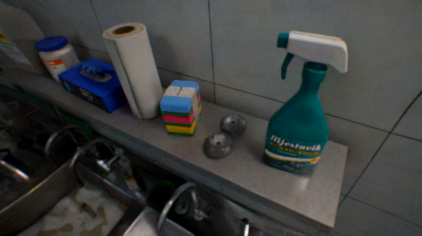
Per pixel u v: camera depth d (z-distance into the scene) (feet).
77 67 2.092
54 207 4.181
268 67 1.529
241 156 1.575
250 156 1.572
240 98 1.837
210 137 1.618
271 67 1.518
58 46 2.214
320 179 1.414
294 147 1.289
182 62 1.918
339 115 1.486
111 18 2.023
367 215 1.944
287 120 1.214
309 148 1.262
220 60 1.697
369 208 1.878
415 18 1.006
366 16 1.073
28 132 4.685
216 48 1.648
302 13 1.215
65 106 2.193
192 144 1.681
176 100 1.562
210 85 1.919
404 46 1.075
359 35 1.139
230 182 1.446
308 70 1.009
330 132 1.606
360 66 1.230
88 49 2.556
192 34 1.679
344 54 0.914
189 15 1.589
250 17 1.377
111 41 1.419
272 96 1.663
